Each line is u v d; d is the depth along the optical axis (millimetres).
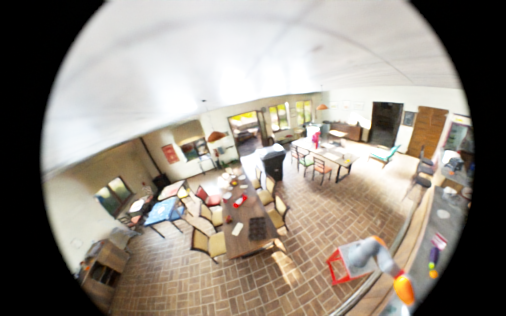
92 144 768
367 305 485
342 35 344
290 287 1175
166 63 354
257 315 892
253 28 306
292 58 679
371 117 3827
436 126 1474
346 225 1780
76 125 273
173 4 120
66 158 477
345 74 1288
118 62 188
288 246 1791
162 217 2050
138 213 2870
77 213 911
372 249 606
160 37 202
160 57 295
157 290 1109
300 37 396
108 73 196
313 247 1645
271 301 1045
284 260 1580
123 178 2736
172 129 4079
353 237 1527
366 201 2043
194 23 208
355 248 847
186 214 2786
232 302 1077
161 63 335
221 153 5192
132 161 3342
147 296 957
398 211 1472
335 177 3087
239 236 1506
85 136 469
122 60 193
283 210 1775
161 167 4429
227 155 5458
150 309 772
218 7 176
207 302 1065
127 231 2005
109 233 1543
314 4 185
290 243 1833
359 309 519
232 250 1320
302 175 3592
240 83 1212
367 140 4357
